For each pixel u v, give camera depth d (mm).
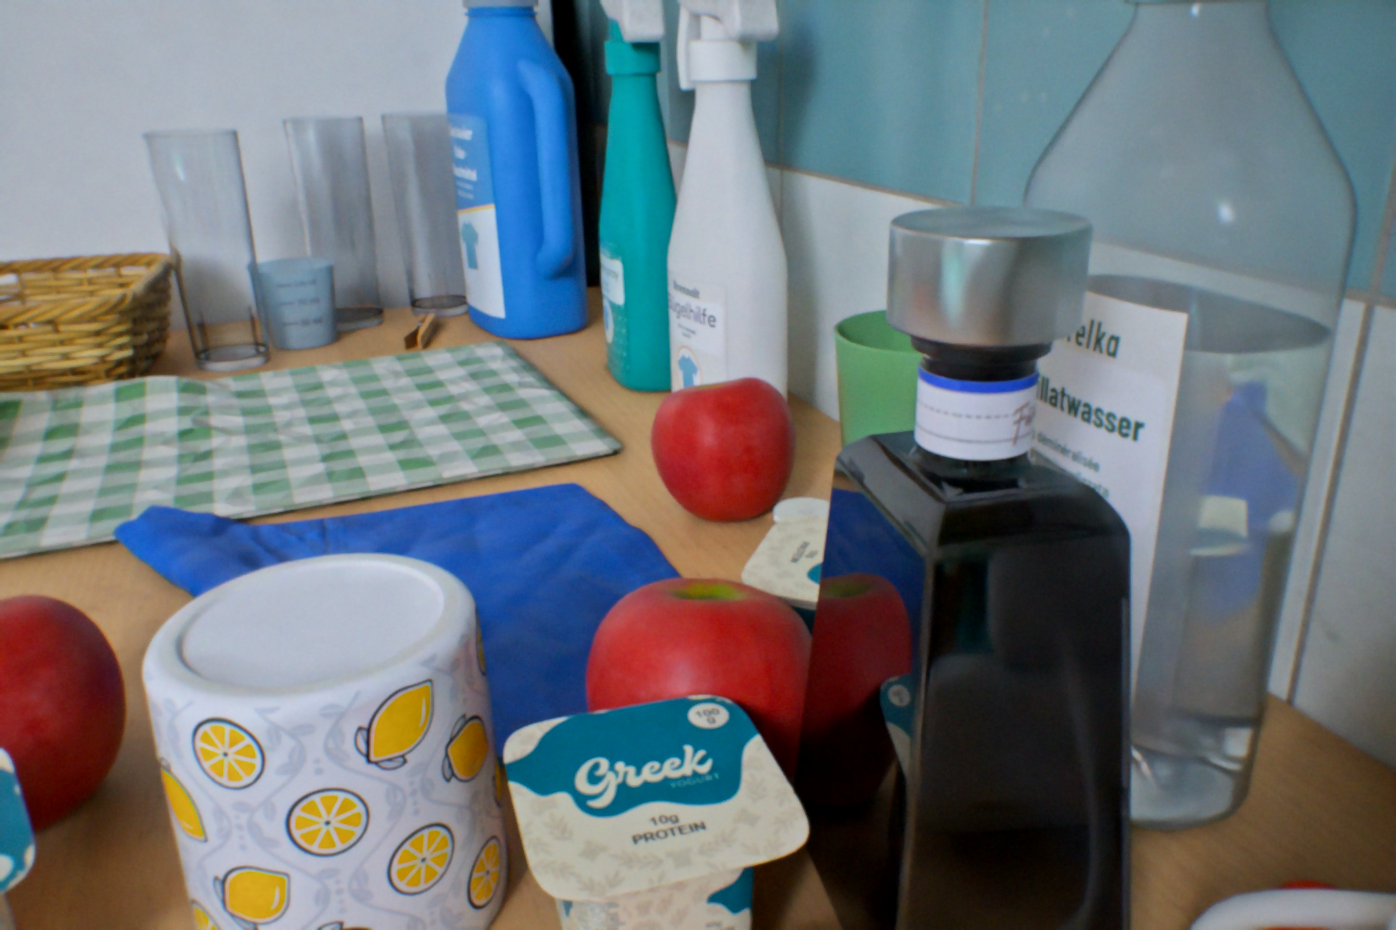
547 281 824
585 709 376
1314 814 322
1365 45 314
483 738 277
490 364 751
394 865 257
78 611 334
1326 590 354
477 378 723
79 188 852
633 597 323
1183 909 289
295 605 279
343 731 241
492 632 421
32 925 294
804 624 326
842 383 430
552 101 749
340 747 242
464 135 804
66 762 313
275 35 866
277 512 542
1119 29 399
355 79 896
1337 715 358
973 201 498
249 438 631
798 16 622
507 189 793
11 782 265
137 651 424
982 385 225
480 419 649
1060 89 432
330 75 889
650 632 304
